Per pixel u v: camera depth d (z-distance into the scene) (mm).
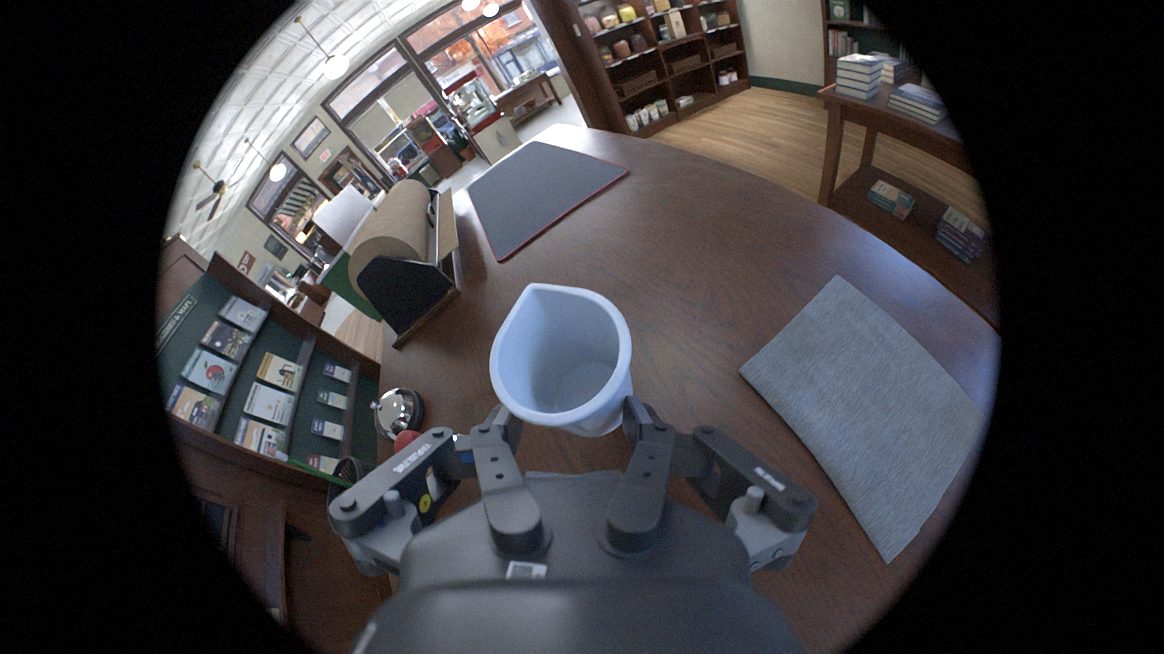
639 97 2391
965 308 108
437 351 391
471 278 460
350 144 4358
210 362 678
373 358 2473
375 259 357
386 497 58
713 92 2346
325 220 2039
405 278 401
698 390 210
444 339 399
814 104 1754
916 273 150
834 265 202
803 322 193
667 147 437
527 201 525
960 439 78
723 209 301
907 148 1038
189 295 641
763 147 1690
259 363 1009
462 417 300
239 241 3886
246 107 1572
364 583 841
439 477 93
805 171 1390
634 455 79
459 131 5378
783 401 167
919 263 652
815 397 160
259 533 550
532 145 768
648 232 333
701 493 90
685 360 228
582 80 2113
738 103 2253
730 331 223
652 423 110
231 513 472
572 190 470
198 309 691
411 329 446
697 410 202
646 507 53
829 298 190
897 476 99
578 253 368
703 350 226
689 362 226
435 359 383
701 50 1998
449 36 3814
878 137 1217
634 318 274
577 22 1554
